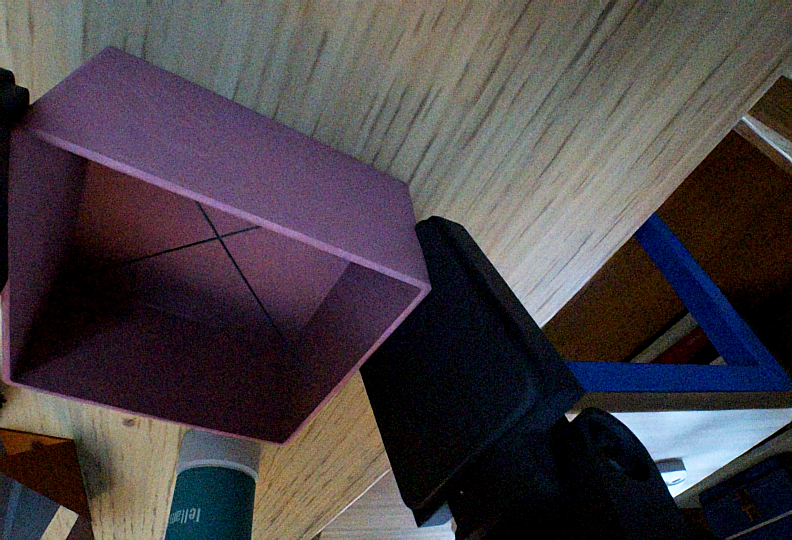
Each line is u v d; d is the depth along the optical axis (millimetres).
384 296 79
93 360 86
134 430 144
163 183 51
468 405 57
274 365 112
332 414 147
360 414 149
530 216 99
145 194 83
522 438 51
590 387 287
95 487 175
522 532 51
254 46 68
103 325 93
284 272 100
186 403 92
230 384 101
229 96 73
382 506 343
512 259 107
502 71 76
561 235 103
